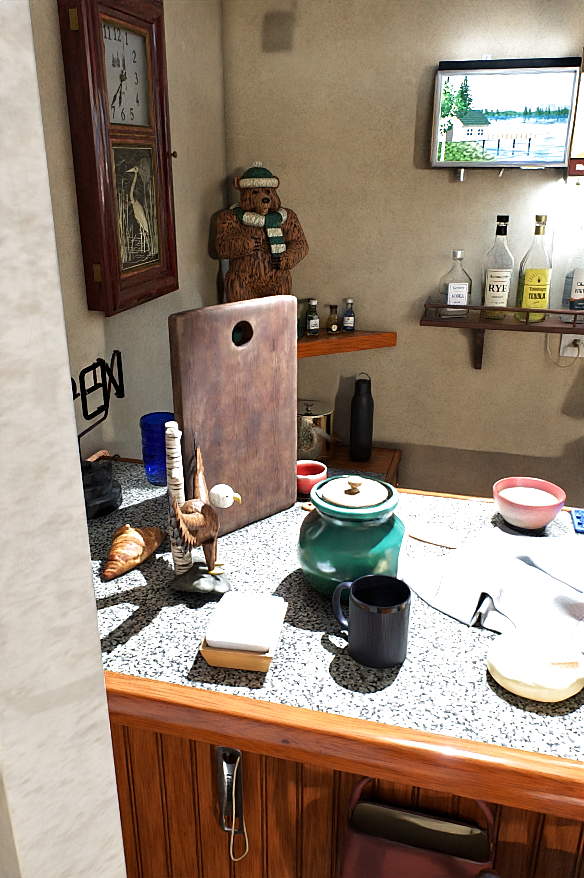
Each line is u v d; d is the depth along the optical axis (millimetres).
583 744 836
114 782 237
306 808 1168
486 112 1928
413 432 2395
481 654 988
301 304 2342
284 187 2227
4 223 166
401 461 2442
